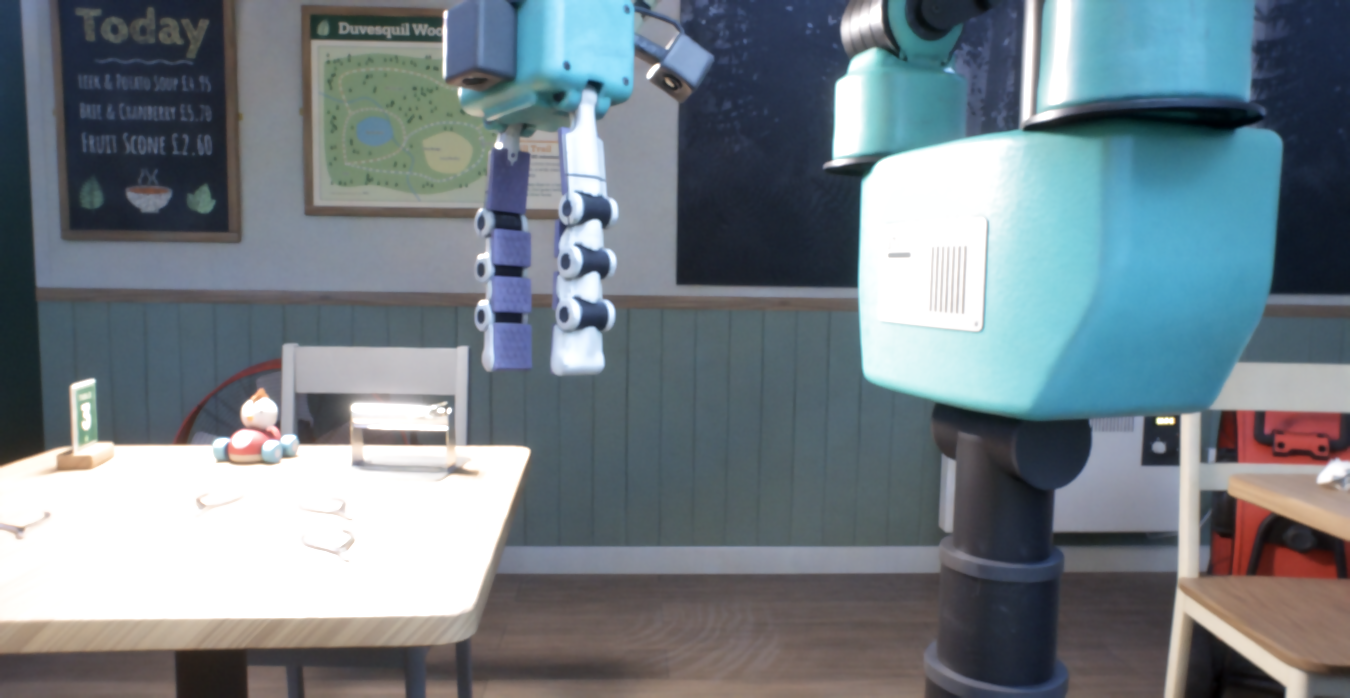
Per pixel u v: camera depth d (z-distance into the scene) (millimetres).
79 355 2927
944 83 987
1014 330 771
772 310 3017
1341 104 3035
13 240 3029
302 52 2859
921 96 981
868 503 3092
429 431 3001
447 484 1155
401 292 2956
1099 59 670
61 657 2342
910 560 3115
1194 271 727
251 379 2961
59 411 2939
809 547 3096
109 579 785
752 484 3067
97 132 2857
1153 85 651
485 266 462
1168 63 647
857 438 3070
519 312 467
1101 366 742
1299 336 3109
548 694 2185
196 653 1017
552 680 2261
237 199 2893
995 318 788
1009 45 2966
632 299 2991
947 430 949
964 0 993
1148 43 651
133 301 2917
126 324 2924
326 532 936
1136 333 732
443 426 1227
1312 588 1676
